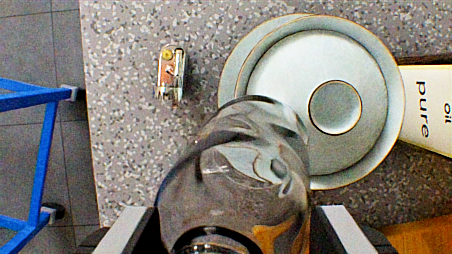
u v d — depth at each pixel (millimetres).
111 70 300
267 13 299
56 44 1178
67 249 1255
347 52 228
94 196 1237
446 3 302
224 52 301
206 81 303
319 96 218
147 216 91
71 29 1174
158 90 210
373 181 317
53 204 1217
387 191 319
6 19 1162
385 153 240
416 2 301
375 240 85
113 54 298
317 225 91
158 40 298
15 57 1177
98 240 88
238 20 299
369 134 235
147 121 305
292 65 226
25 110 1198
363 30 230
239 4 297
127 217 90
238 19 298
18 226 1034
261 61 237
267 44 233
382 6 301
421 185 319
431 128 239
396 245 301
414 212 322
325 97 219
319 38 231
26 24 1167
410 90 259
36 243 1250
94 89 301
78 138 1214
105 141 306
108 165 308
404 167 317
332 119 221
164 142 308
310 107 210
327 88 217
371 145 243
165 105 304
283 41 235
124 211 94
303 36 233
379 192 319
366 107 228
